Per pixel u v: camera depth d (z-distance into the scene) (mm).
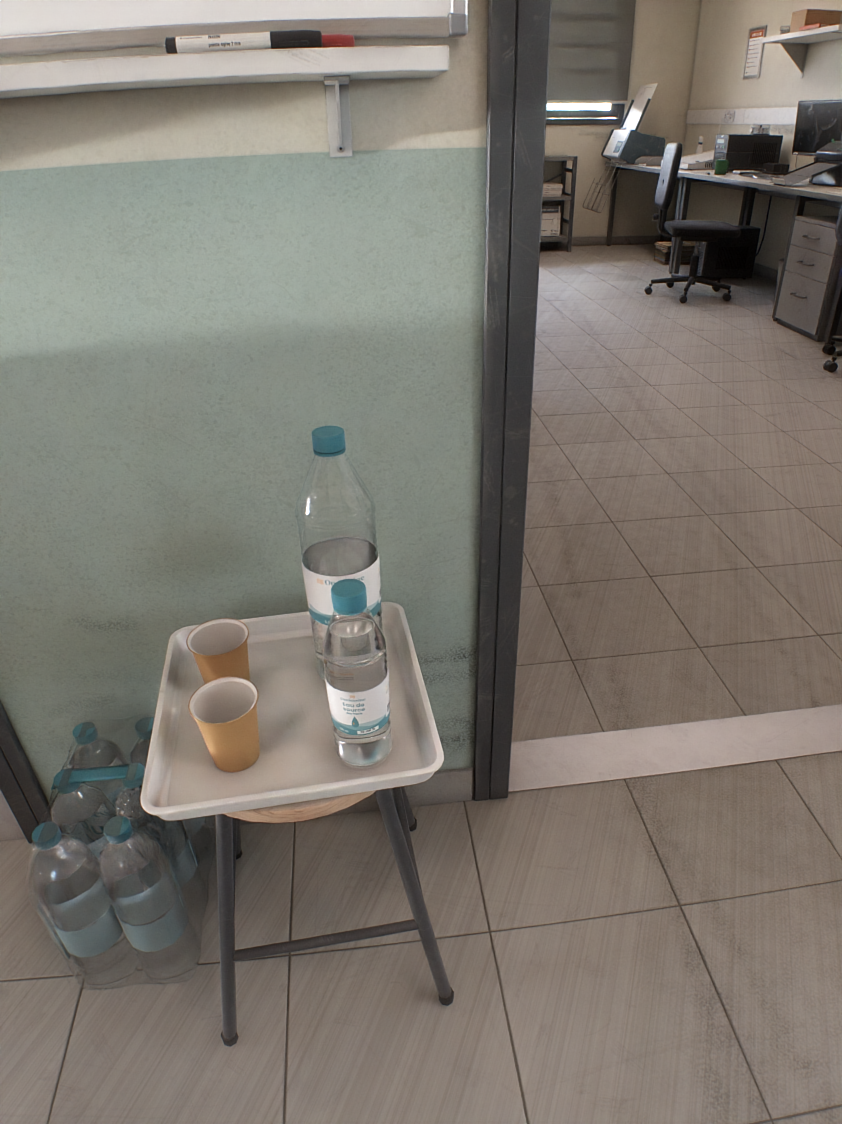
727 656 1595
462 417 894
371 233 768
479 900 1108
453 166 742
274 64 595
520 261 791
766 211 5279
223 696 768
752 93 5271
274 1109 863
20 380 806
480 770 1229
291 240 763
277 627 952
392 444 903
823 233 3630
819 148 4339
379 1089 882
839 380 3246
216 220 743
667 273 5547
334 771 756
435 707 1152
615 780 1304
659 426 2780
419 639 1074
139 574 960
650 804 1256
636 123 5909
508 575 1017
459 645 1089
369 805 1248
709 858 1158
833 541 2011
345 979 1006
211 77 595
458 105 713
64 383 814
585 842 1193
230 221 746
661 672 1555
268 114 698
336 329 819
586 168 6464
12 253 735
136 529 924
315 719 822
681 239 4592
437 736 759
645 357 3582
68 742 1105
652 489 2313
